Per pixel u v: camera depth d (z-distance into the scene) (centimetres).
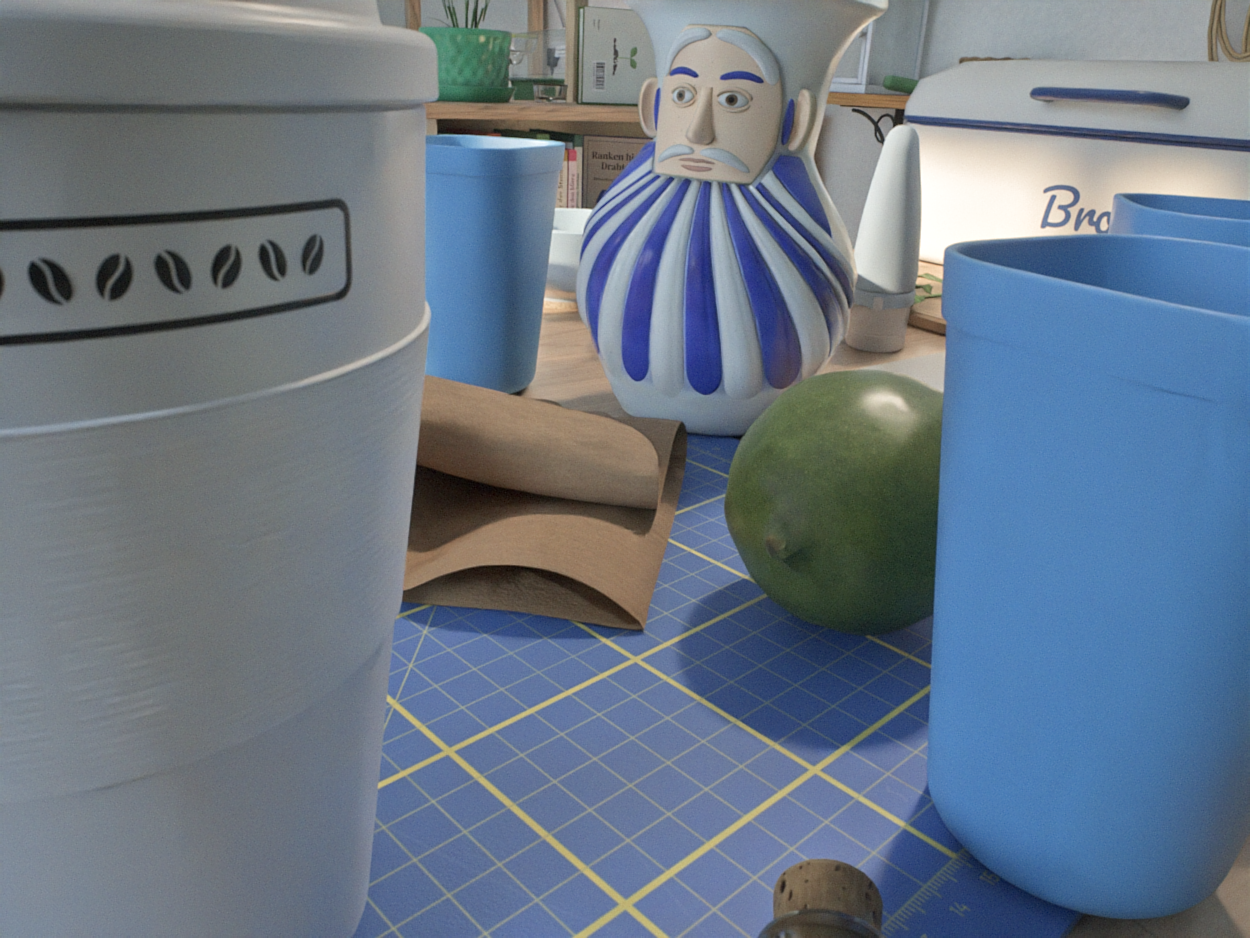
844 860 16.4
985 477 14.0
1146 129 58.6
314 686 11.0
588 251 34.5
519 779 18.0
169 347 8.1
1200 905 16.2
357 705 12.2
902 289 48.2
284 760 11.1
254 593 9.7
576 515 26.4
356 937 14.5
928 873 16.2
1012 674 14.4
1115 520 12.4
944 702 16.1
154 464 8.4
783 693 20.9
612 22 168.8
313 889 12.6
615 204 34.1
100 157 7.3
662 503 29.1
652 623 23.3
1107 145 61.0
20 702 8.8
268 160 8.2
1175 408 11.4
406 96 9.6
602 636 22.7
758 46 30.7
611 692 20.7
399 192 10.1
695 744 19.1
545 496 28.0
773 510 20.9
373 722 13.0
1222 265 16.3
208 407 8.5
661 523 27.9
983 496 14.1
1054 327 12.3
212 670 9.7
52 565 8.3
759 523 21.3
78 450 7.9
